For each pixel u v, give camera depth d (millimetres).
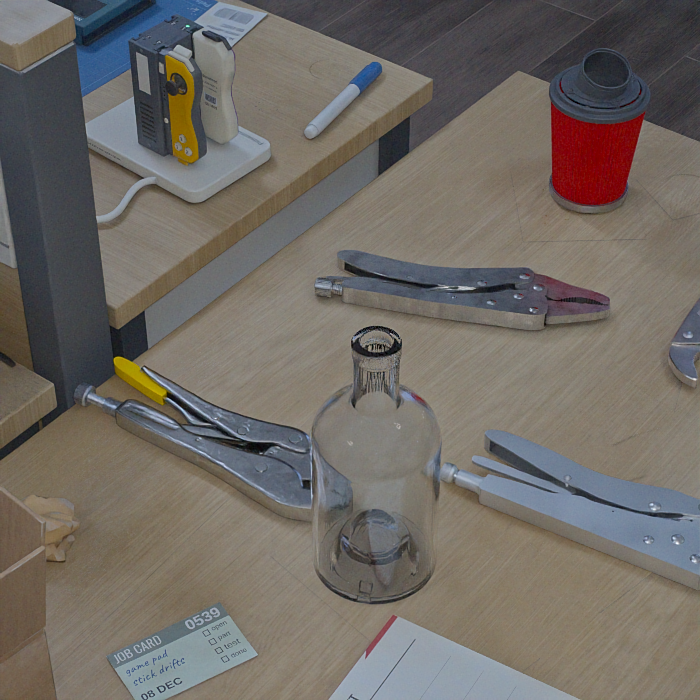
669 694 1215
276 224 1665
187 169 1589
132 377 1441
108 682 1224
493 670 1222
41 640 1117
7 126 1309
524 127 1739
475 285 1531
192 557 1311
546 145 1715
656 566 1292
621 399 1440
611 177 1603
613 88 1549
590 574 1298
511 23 3327
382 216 1629
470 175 1678
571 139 1579
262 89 1718
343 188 1735
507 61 3226
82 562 1308
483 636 1254
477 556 1311
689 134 3046
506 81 1802
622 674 1228
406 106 1712
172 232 1545
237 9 1830
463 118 1751
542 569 1301
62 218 1365
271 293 1545
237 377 1462
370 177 1768
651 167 1687
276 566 1304
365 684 1212
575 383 1455
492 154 1704
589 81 1551
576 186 1613
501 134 1730
